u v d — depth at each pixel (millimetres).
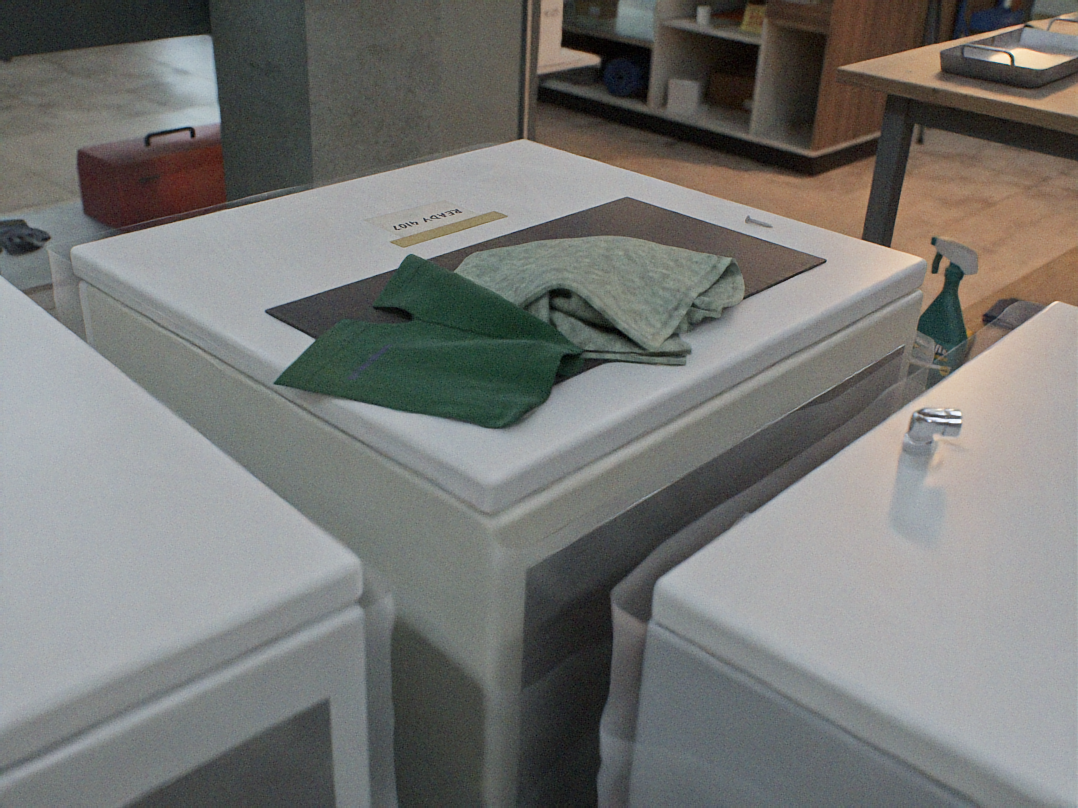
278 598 625
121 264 1018
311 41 2331
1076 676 586
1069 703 568
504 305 885
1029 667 590
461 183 1268
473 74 3489
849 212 3953
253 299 963
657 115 4662
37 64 5385
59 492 703
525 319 875
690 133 4636
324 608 649
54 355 867
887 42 4312
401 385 826
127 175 2757
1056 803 514
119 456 743
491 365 842
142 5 2449
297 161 2481
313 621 653
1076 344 953
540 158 1367
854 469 759
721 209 1226
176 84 5158
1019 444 798
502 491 738
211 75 5343
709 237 1137
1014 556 678
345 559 656
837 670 582
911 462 770
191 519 684
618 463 823
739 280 1017
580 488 797
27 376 835
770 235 1160
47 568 636
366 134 2516
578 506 803
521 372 829
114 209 2797
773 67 4310
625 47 5417
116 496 702
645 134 4746
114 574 634
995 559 674
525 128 3413
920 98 1784
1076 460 782
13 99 4806
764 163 4435
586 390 842
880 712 564
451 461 751
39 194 3757
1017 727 551
